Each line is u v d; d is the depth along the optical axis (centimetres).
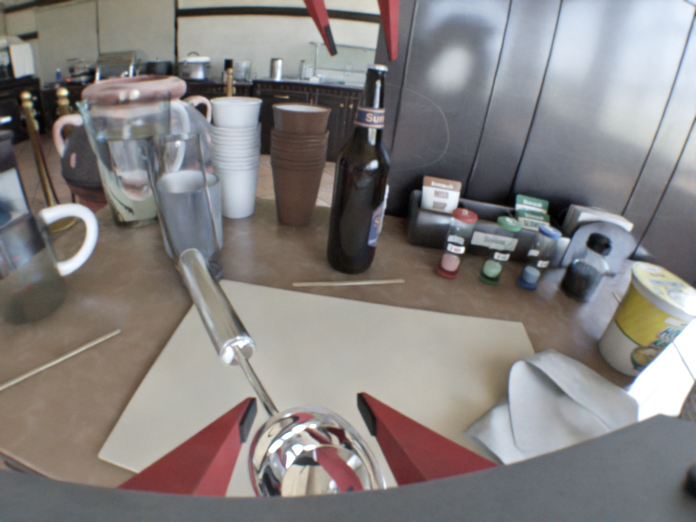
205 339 29.2
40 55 355.5
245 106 41.3
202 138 146.8
